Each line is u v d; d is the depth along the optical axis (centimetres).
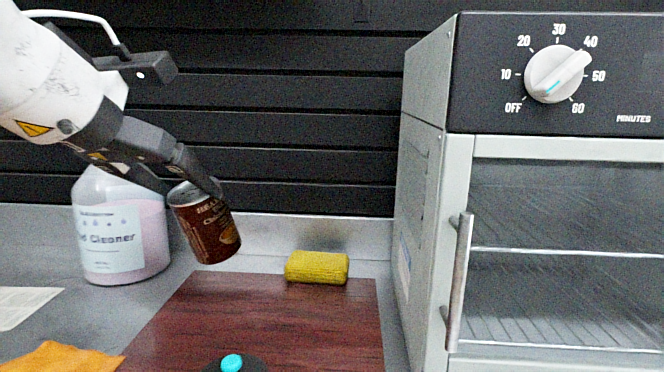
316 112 78.4
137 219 68.8
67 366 48.7
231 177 83.2
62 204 87.3
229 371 44.9
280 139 78.9
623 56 31.9
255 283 72.0
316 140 78.5
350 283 72.7
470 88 33.3
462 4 70.2
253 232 83.1
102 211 65.8
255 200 82.8
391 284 73.0
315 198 81.8
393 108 75.9
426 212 42.7
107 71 39.1
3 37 26.1
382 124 76.9
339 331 58.2
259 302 65.6
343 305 65.3
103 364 50.2
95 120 34.7
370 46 73.1
